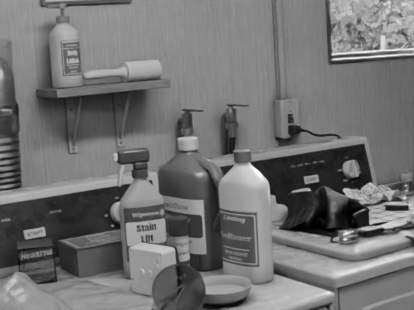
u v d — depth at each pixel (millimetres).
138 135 2247
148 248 1577
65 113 2121
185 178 1715
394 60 2777
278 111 2481
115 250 1772
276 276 1660
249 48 2432
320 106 2606
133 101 2230
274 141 2513
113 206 1936
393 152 2810
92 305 1527
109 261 1767
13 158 1930
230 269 1647
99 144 2184
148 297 1571
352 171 2376
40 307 1409
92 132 2169
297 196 1987
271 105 2495
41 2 2050
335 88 2635
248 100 2445
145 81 2099
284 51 2506
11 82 1919
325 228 1957
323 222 1940
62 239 1865
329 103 2626
